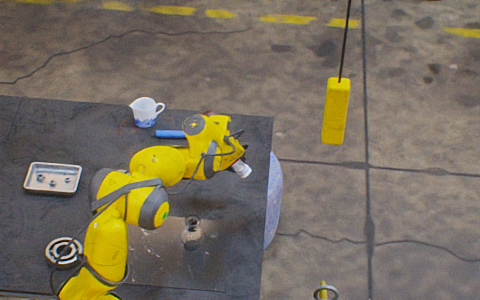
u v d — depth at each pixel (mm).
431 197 4760
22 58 5420
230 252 3287
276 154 4939
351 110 5206
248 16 5786
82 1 5833
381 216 4656
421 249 4515
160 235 3328
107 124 3726
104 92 5237
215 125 3085
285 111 5180
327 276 4378
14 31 5595
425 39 5688
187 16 5763
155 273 3208
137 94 5235
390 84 5377
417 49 5616
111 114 3768
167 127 3727
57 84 5270
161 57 5473
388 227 4606
